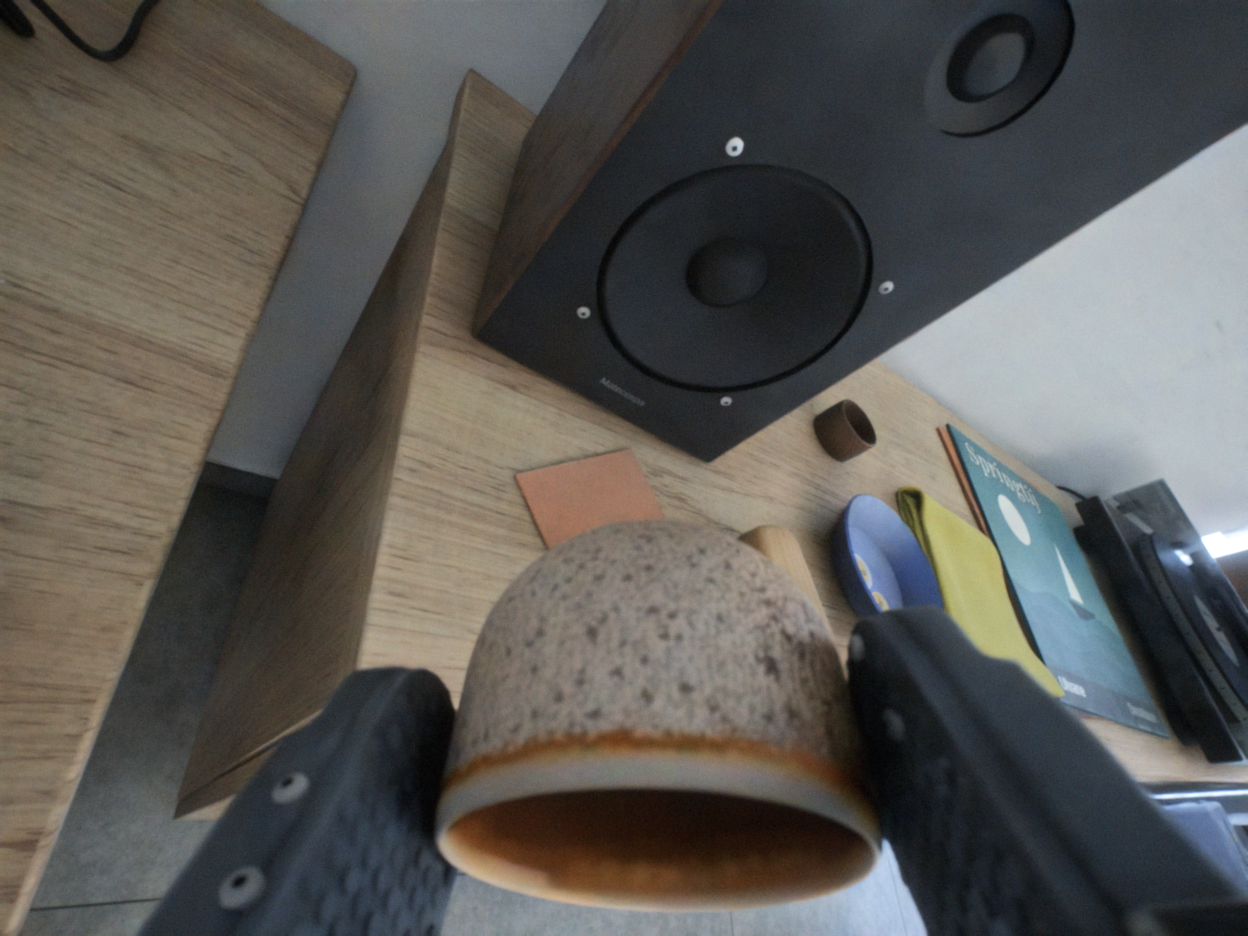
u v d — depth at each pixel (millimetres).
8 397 208
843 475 464
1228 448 949
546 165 275
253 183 313
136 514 215
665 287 261
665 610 78
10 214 234
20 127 252
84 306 236
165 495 224
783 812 104
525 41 422
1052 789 53
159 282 259
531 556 243
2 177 238
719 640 76
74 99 272
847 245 229
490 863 96
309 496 475
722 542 93
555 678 74
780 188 212
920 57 174
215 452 848
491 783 70
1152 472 1008
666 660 73
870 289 241
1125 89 178
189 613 821
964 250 225
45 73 269
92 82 282
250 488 920
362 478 311
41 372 217
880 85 180
